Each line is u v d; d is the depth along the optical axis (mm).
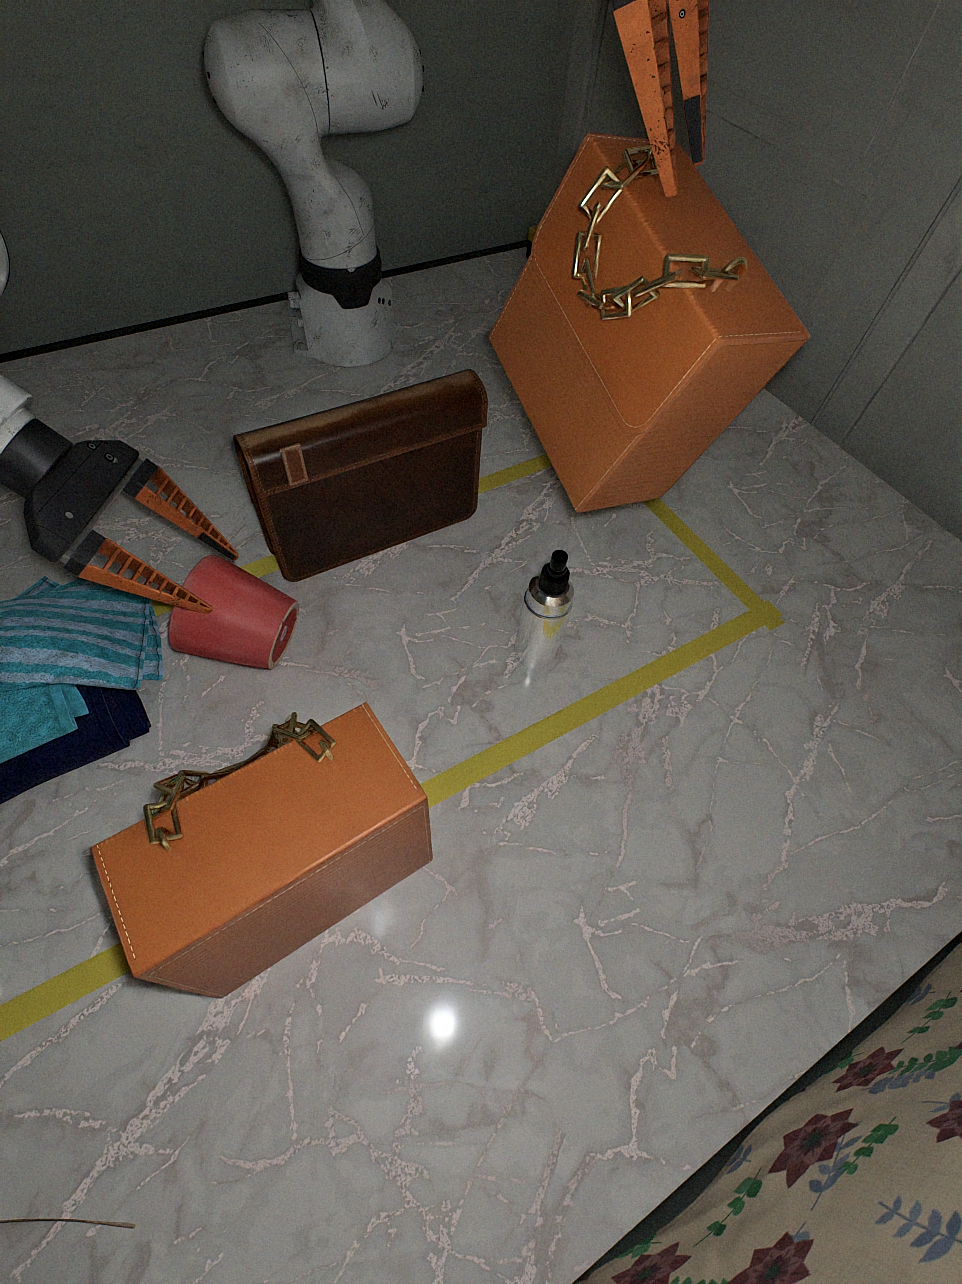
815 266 1017
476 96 1320
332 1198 439
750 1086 492
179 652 674
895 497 892
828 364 1061
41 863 547
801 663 720
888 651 738
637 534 817
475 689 673
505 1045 496
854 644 741
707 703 682
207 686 654
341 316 921
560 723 657
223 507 795
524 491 848
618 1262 423
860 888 583
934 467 972
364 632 704
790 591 780
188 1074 472
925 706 699
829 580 795
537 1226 438
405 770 425
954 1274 253
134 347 968
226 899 373
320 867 394
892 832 615
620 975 529
